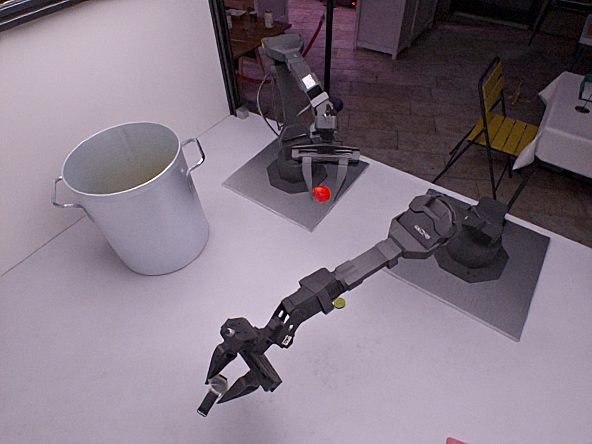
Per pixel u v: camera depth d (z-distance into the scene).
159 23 1.059
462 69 3.573
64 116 0.952
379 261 0.653
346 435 0.702
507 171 2.519
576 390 0.734
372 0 3.503
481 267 0.928
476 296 0.882
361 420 0.719
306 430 0.711
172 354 0.827
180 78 1.215
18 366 0.817
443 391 0.749
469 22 4.425
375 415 0.724
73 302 0.929
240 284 0.948
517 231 1.014
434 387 0.755
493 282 0.906
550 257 0.964
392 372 0.781
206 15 1.185
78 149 0.847
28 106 0.867
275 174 1.206
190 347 0.837
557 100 1.775
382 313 0.876
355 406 0.738
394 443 0.689
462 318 0.858
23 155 0.907
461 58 3.742
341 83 3.454
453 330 0.839
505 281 0.906
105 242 1.064
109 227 0.814
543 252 0.961
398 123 2.964
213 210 1.135
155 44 1.080
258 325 0.868
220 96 1.413
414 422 0.712
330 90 3.371
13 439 0.713
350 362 0.800
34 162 0.938
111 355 0.830
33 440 0.711
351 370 0.788
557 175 2.473
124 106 1.088
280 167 1.155
